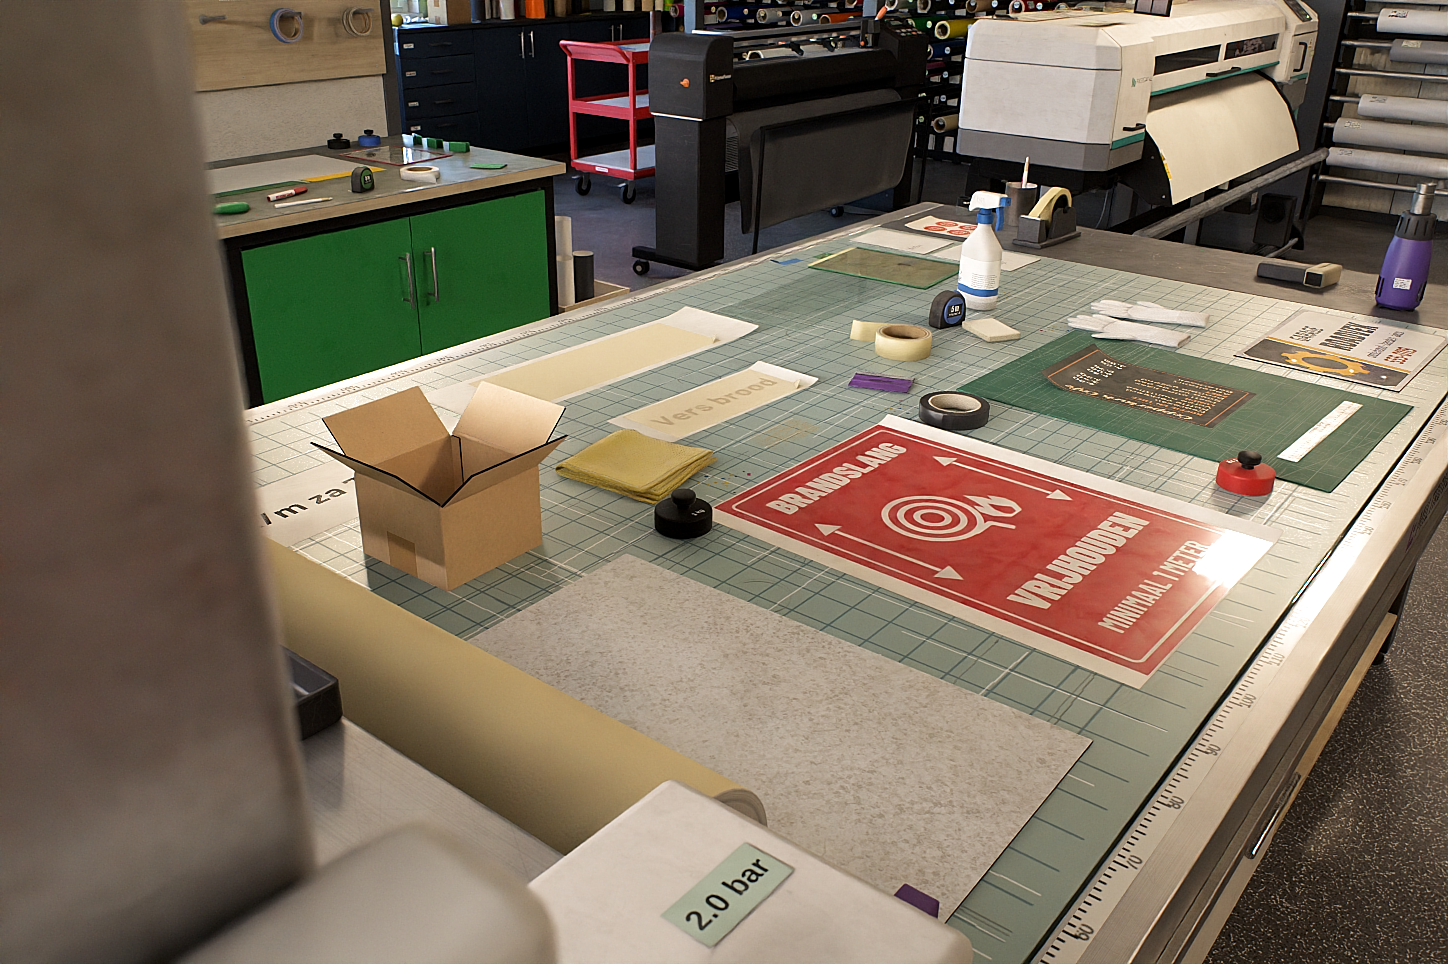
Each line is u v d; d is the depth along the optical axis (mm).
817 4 9353
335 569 1458
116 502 95
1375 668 2929
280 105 4082
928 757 1142
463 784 705
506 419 1529
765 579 1452
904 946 431
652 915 442
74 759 99
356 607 835
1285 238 5873
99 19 85
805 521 1592
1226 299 2577
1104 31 4156
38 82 83
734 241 6729
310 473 1706
